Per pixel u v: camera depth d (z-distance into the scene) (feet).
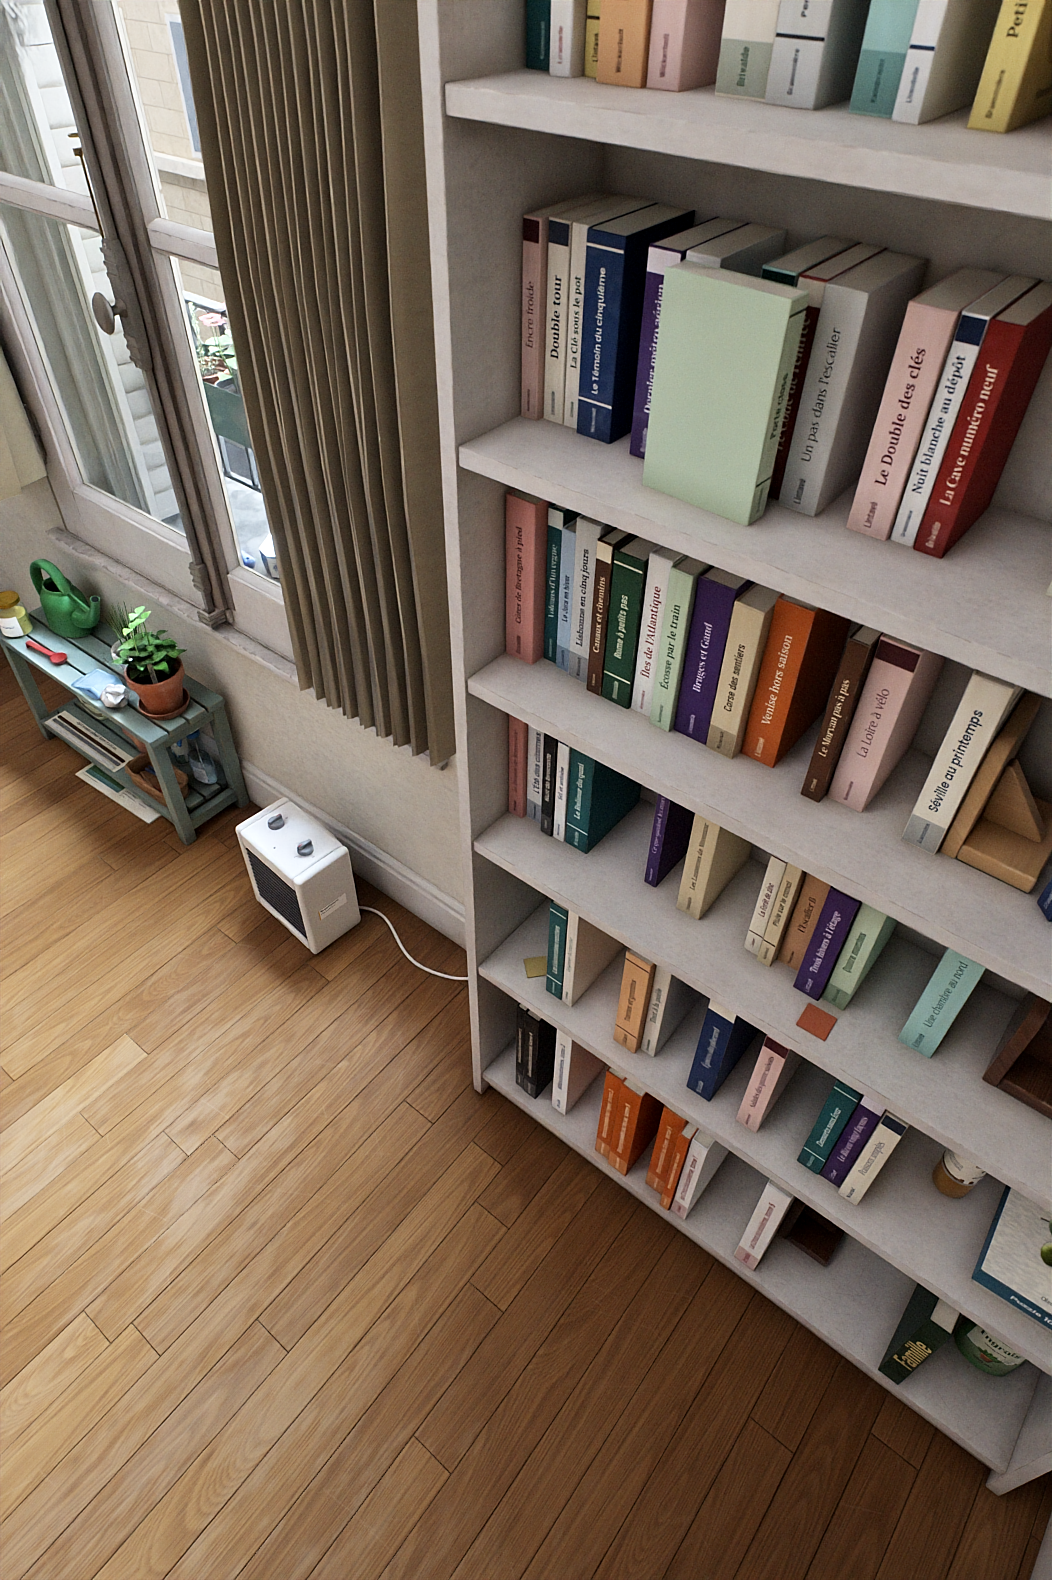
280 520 4.268
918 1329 4.127
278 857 6.162
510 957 4.947
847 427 2.513
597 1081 5.651
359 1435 4.591
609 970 4.895
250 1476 4.470
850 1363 4.830
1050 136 1.894
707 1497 4.429
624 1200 5.408
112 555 6.921
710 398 2.458
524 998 4.771
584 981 4.719
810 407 2.462
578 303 2.764
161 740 6.577
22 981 6.423
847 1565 4.257
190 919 6.811
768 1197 4.360
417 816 6.114
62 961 6.542
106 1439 4.570
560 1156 5.589
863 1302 4.795
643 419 2.795
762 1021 3.575
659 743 3.320
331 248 3.135
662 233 2.662
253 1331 4.911
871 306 2.263
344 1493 4.427
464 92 2.265
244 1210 5.349
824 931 3.389
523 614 3.501
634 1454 4.546
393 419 3.434
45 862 7.183
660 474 2.694
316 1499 4.410
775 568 2.444
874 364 2.459
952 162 1.730
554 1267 5.147
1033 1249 3.772
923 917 2.782
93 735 7.854
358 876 7.113
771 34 2.050
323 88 2.803
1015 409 2.363
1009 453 2.559
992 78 1.870
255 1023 6.208
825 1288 4.841
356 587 4.166
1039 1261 3.739
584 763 3.810
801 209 2.591
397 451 3.519
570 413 3.000
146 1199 5.389
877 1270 4.905
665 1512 4.387
